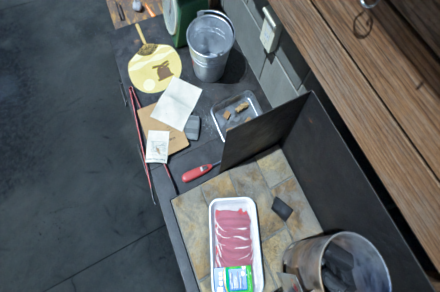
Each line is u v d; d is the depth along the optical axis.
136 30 1.102
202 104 0.984
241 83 1.032
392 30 0.394
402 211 0.487
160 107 0.941
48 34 2.067
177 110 0.938
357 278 0.599
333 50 0.522
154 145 0.880
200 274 0.722
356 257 0.593
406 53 0.385
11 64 1.938
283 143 0.867
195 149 0.912
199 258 0.737
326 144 0.639
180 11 0.930
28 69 1.930
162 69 1.031
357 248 0.573
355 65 0.485
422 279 0.489
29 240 1.491
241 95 0.983
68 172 1.655
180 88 1.003
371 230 0.583
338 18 0.484
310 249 0.576
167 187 0.854
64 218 1.548
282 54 0.831
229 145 0.654
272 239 0.770
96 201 1.598
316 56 0.577
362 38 0.449
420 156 0.421
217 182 0.826
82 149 1.720
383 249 0.565
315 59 0.583
